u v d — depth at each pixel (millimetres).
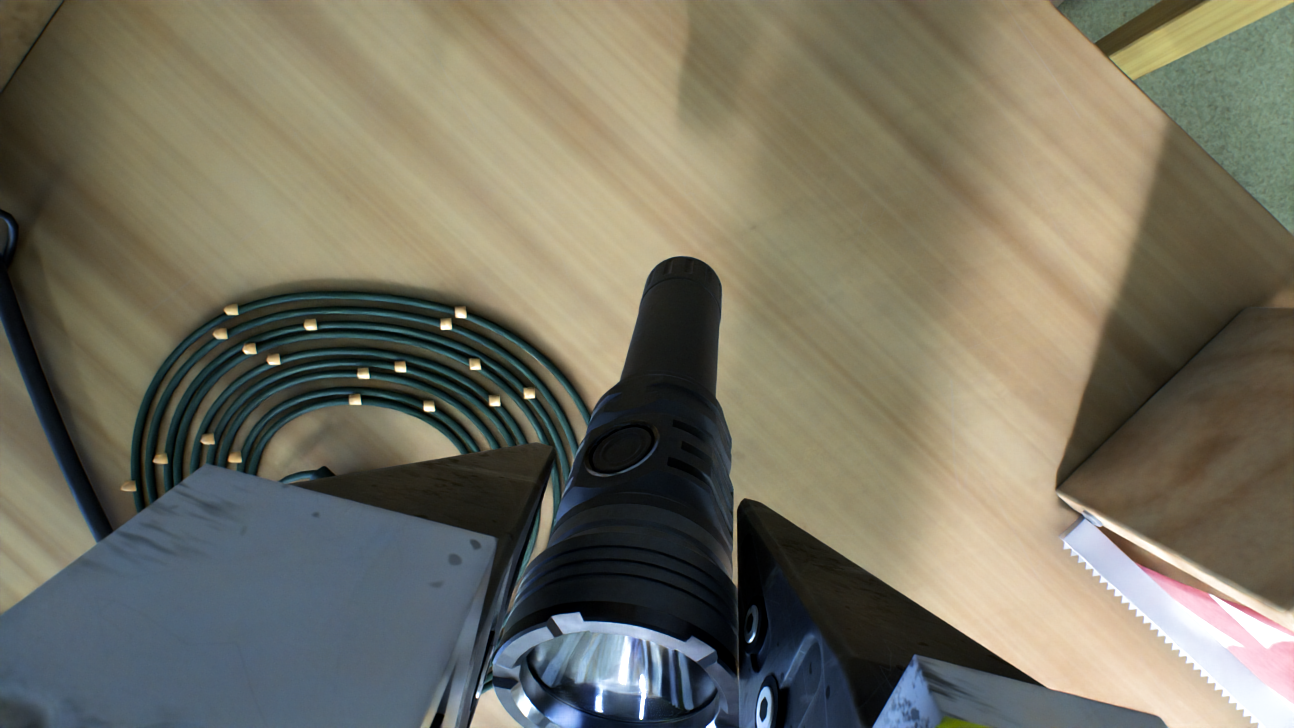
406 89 252
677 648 90
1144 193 239
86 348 274
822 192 246
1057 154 239
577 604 90
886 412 254
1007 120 239
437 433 267
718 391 258
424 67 251
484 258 258
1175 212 239
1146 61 593
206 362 271
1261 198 928
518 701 102
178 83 258
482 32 248
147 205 265
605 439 130
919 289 248
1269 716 249
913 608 82
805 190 247
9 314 267
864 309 250
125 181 264
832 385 254
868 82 241
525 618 93
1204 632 247
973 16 236
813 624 71
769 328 254
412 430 268
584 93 248
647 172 250
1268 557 166
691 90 245
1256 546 171
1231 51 909
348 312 261
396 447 269
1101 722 51
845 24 239
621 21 244
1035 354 248
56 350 275
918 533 259
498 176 254
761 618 88
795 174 246
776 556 90
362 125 255
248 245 264
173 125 260
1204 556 181
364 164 257
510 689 99
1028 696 51
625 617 87
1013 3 235
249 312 267
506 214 255
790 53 242
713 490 123
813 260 249
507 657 95
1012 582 259
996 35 236
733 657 93
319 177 259
